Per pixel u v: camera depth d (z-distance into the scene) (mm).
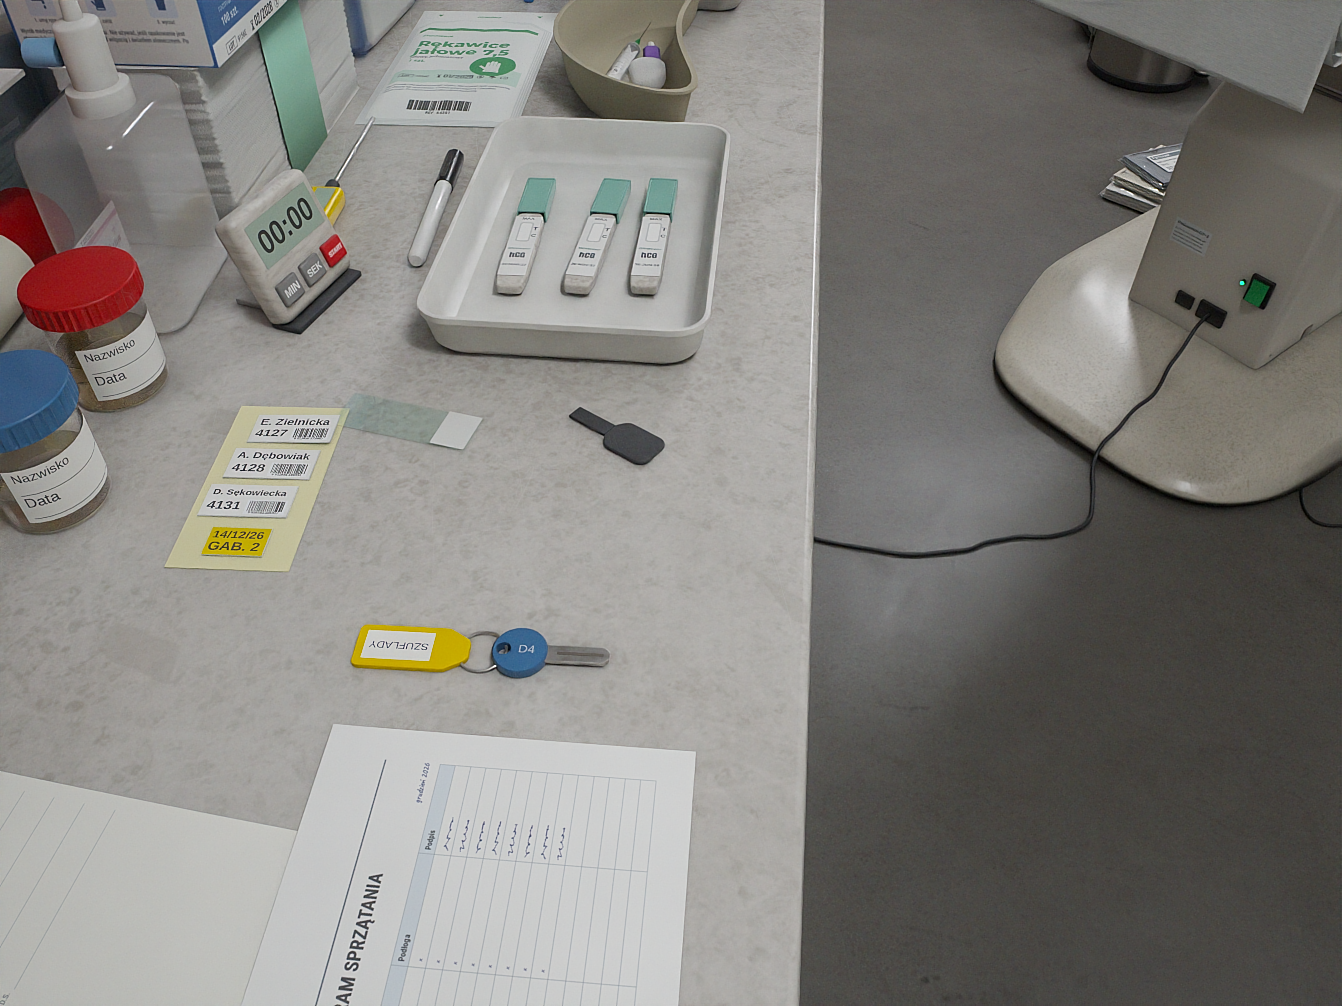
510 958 374
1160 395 1851
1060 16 3230
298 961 372
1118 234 2114
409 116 817
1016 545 1705
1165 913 1282
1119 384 1880
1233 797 1391
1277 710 1485
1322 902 1287
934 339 2080
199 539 515
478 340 602
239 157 672
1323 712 1482
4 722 442
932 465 1833
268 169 713
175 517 526
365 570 502
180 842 404
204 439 566
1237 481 1741
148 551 510
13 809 412
